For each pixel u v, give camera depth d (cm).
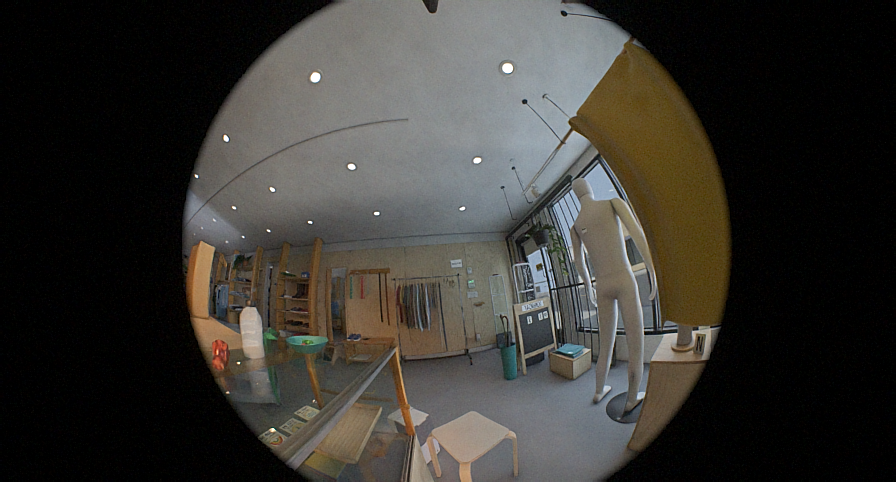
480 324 275.8
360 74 50.9
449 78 68.6
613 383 61.0
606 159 40.7
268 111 34.2
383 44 36.1
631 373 37.4
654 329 58.0
